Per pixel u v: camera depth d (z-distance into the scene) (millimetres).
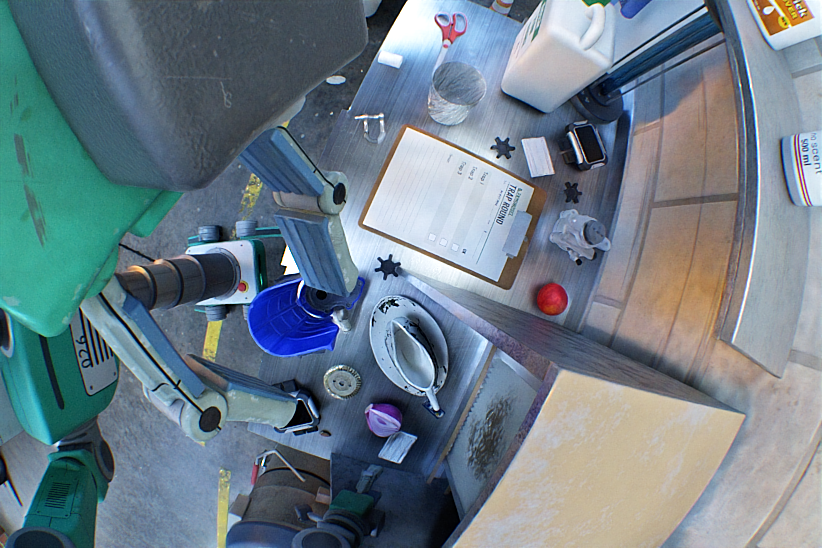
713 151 324
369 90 562
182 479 1521
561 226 583
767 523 85
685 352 321
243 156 79
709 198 332
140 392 1444
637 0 428
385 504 514
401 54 558
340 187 101
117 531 1524
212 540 1591
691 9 311
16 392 184
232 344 1472
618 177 576
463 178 590
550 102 532
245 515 779
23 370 185
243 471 1546
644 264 463
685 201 387
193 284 774
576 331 585
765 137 124
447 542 156
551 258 625
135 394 1442
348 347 608
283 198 102
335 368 601
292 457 1151
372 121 570
